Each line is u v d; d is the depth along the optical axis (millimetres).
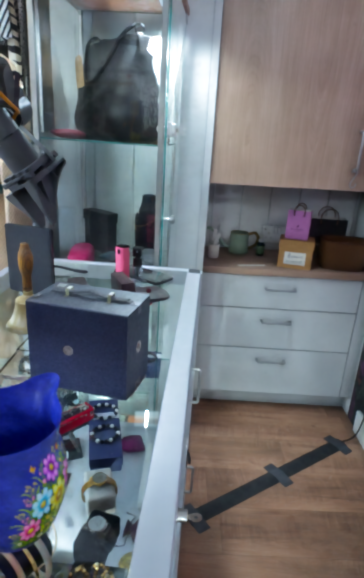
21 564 534
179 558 1375
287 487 1682
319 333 2008
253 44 1489
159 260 1388
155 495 460
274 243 2220
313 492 1666
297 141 1597
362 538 1483
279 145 1602
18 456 339
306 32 1476
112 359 594
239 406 2159
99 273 1224
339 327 1997
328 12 1455
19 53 1435
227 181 1646
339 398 2198
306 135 1590
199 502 1589
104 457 851
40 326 607
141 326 629
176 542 1026
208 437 1927
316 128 1581
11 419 427
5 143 733
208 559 1378
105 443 886
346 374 2082
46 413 420
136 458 1265
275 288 1932
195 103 1548
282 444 1915
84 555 664
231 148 1606
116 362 594
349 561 1399
